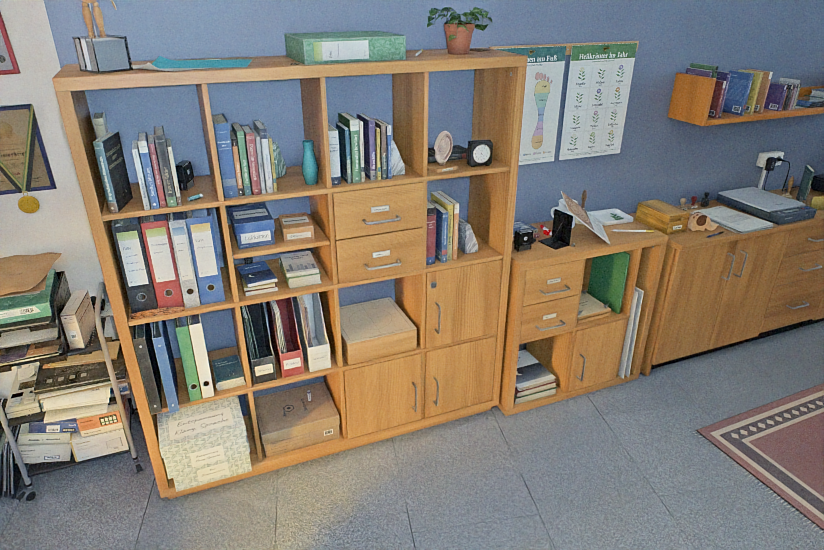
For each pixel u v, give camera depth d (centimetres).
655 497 233.3
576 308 265.4
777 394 292.1
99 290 230.4
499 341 260.7
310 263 221.9
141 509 227.6
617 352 289.1
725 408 282.4
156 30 192.3
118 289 187.6
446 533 217.9
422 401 259.6
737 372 308.6
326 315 240.9
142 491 235.7
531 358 299.2
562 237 260.1
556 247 255.3
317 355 229.9
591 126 271.7
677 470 246.3
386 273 223.9
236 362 230.6
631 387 297.0
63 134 220.5
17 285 198.6
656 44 269.1
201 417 218.9
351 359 235.5
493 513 226.2
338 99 224.2
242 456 220.9
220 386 220.5
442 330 246.1
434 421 265.9
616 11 254.1
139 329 211.2
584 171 283.6
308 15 207.9
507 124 221.8
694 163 309.2
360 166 206.2
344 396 241.9
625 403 285.6
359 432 252.0
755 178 332.1
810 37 303.5
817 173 351.1
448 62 198.1
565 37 250.0
